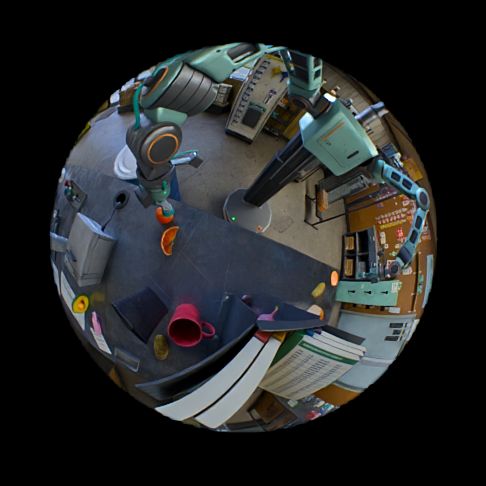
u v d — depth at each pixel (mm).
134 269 257
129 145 80
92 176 197
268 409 618
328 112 213
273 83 702
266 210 1378
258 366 115
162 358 198
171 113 75
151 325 155
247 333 180
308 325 215
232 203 1235
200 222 356
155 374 174
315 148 376
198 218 356
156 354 195
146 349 204
